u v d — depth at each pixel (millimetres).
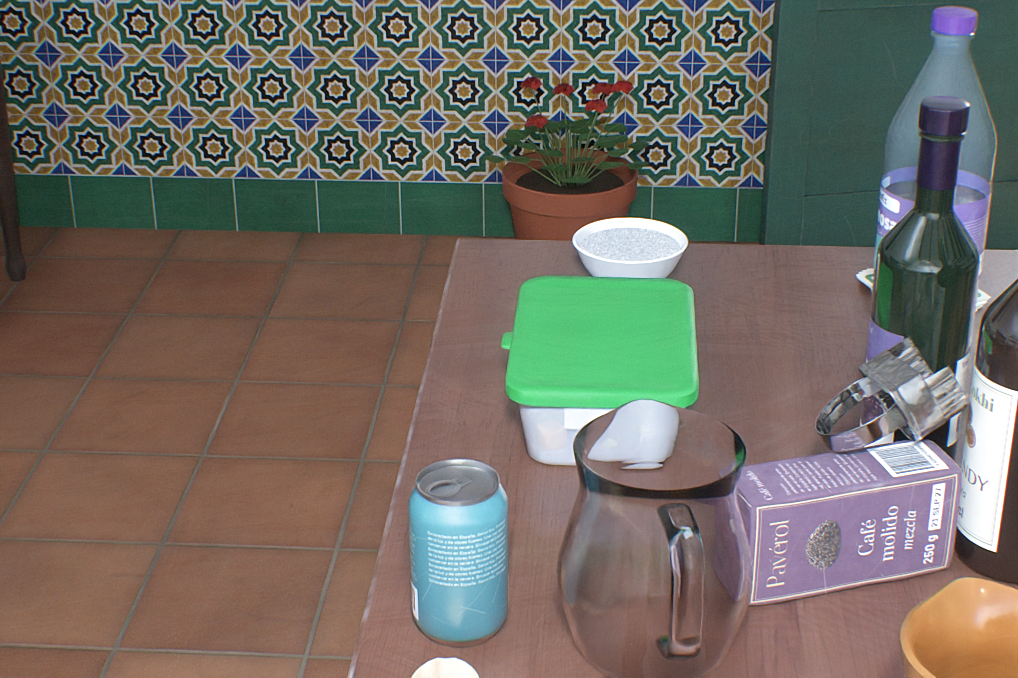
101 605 2796
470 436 1415
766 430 1421
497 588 1143
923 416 1187
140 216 4201
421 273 3970
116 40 4009
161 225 4208
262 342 3654
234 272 3981
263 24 3968
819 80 3735
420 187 4117
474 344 1567
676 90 3970
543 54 3954
